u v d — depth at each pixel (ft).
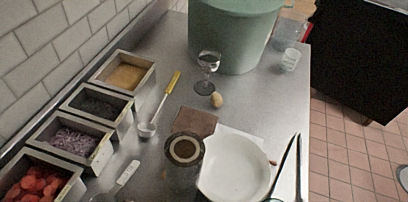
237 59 2.894
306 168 2.312
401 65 5.194
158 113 2.599
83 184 1.928
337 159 5.866
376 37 5.208
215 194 1.974
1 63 1.720
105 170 2.128
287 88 3.037
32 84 2.023
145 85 2.586
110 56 2.655
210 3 2.451
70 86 2.313
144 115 2.565
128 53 2.714
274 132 2.564
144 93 2.626
